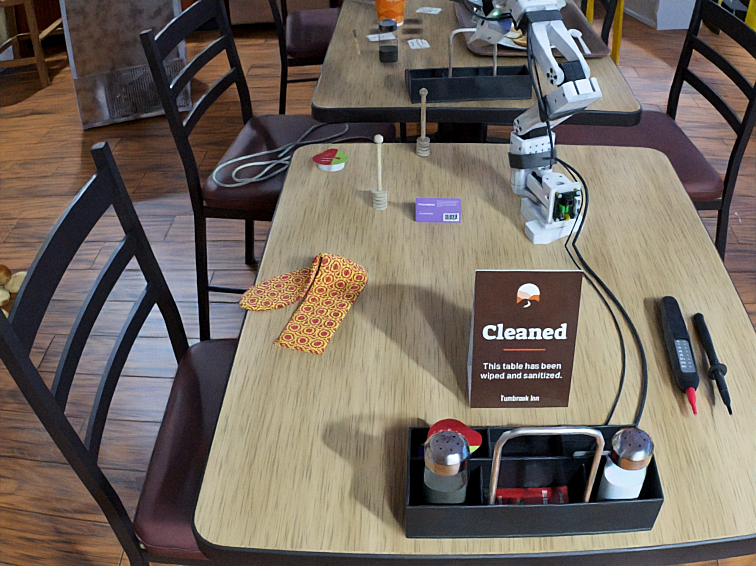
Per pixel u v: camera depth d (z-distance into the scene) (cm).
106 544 146.7
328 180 114.6
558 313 71.9
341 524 65.7
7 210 259.1
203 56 174.2
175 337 124.0
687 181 164.1
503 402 76.2
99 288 101.4
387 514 66.5
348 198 110.2
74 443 84.9
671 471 68.4
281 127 189.9
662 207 106.4
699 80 179.1
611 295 89.9
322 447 73.2
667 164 116.8
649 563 62.9
